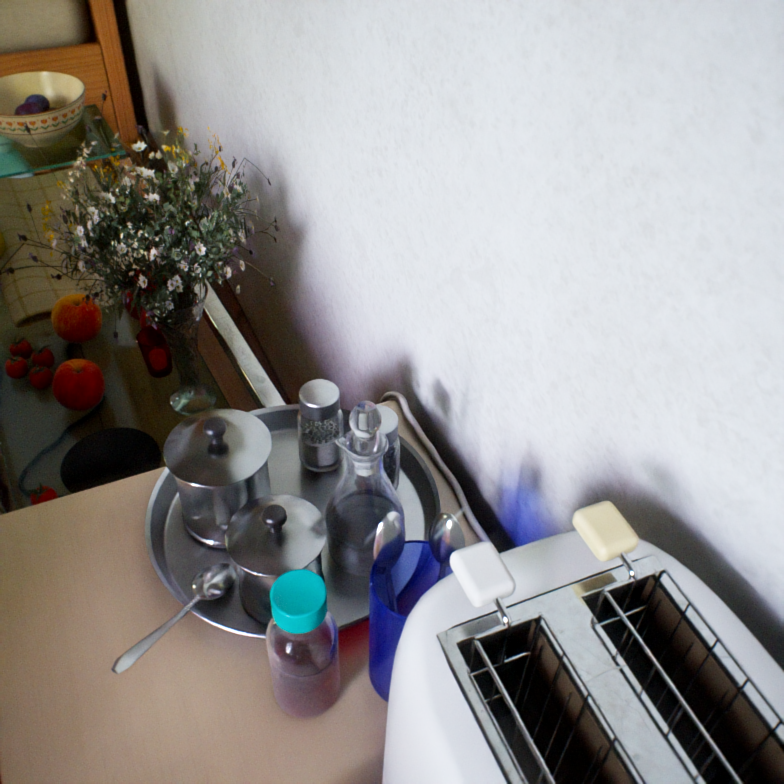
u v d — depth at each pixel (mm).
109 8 1755
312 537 549
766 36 310
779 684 351
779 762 336
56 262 1330
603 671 352
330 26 717
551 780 302
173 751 517
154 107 1816
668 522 453
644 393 441
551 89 444
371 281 798
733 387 377
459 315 632
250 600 571
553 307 503
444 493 680
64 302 1161
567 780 382
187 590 602
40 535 636
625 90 390
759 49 314
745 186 339
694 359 397
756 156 329
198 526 617
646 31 367
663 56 362
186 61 1346
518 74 469
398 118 638
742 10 317
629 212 412
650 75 372
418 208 649
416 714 348
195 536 628
